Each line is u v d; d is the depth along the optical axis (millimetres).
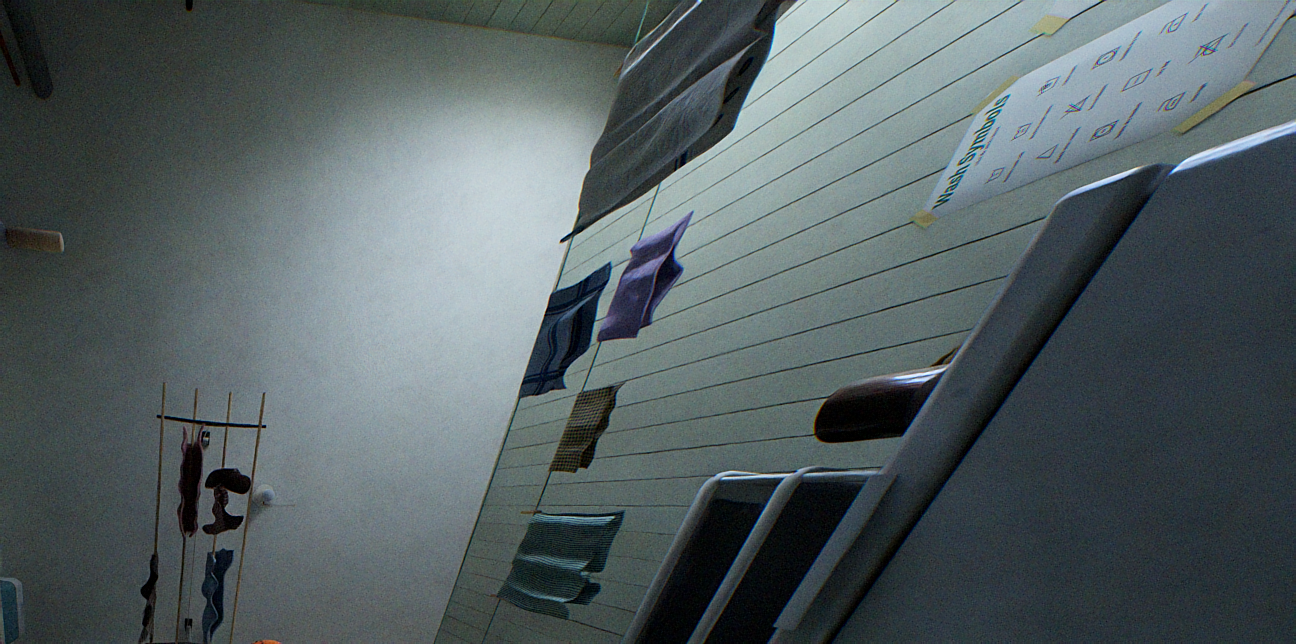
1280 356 374
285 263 1718
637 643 912
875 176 935
